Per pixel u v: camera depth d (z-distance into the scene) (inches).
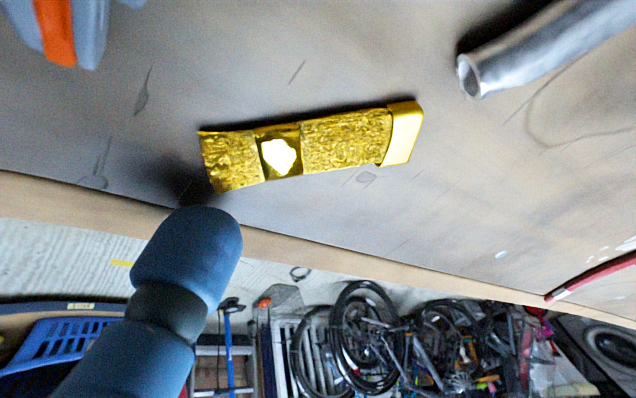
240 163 3.62
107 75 2.73
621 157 5.72
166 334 2.74
